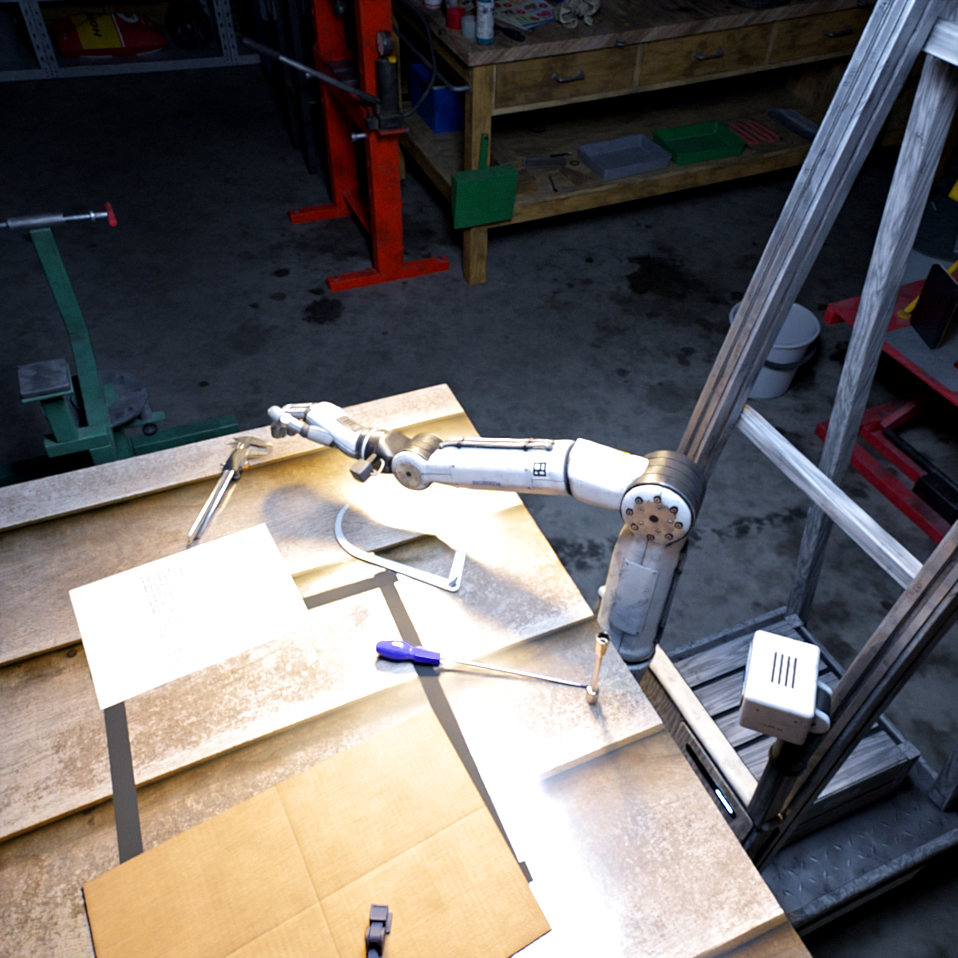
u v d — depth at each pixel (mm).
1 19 4596
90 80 4607
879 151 4394
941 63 1121
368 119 2921
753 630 2086
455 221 3173
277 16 3819
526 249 3651
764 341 1301
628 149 3625
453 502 1465
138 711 1175
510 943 989
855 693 1220
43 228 1934
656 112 3903
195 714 1174
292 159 4132
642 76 3168
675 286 3486
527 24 3003
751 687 1124
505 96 2997
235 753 1136
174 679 1210
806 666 1146
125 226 3625
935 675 2232
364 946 983
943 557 1065
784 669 1143
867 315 1400
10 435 2720
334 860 1043
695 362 3129
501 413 2887
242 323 3189
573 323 3278
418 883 1028
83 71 4607
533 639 1273
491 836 1068
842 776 1669
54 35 4852
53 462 2393
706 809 1108
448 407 1643
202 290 3328
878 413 2886
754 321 1271
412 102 3824
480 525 1429
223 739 1149
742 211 3940
